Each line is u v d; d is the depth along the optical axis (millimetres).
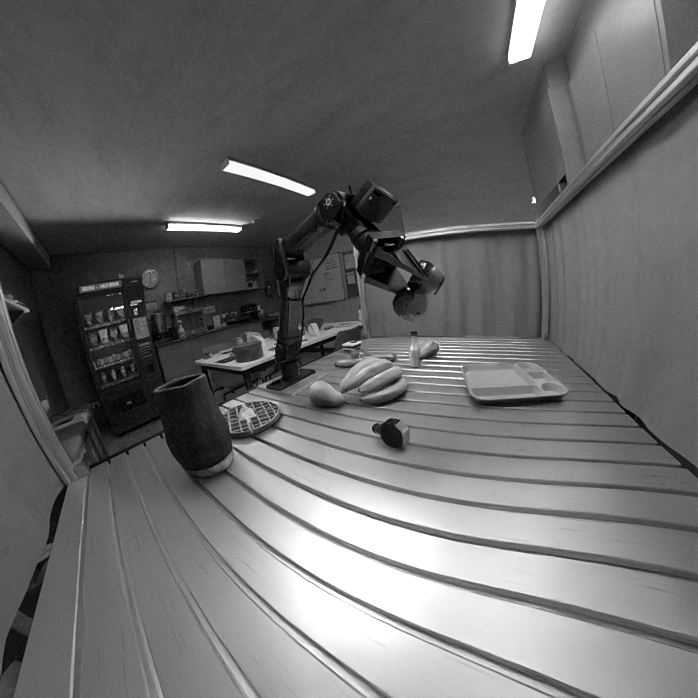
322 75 716
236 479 342
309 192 2237
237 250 3963
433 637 101
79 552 138
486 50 514
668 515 97
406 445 386
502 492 230
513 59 496
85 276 1751
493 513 204
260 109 893
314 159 1650
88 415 1052
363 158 1719
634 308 256
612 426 253
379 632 108
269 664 85
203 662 79
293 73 676
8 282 810
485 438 352
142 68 417
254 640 101
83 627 79
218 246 3590
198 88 613
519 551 152
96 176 847
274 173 1741
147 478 309
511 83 664
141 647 79
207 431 325
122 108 538
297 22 424
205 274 3192
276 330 2070
